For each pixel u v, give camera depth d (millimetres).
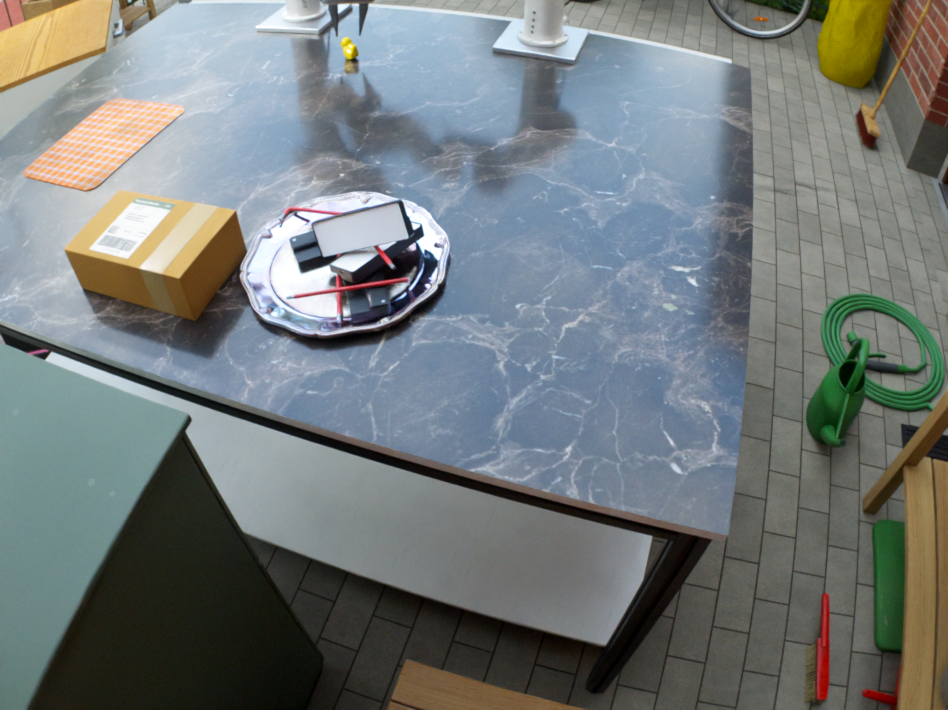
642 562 1452
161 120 1407
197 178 1252
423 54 1572
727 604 1611
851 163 2916
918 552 1400
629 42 1645
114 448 730
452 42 1618
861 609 1571
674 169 1267
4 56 2083
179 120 1405
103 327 1003
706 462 856
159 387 992
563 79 1491
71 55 1979
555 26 1549
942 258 2496
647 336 993
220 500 889
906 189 2812
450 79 1484
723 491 828
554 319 1013
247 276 1052
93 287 1044
